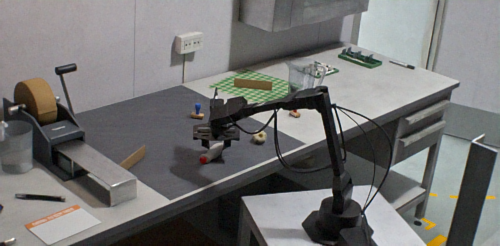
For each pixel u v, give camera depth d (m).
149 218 1.870
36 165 2.043
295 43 3.248
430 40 4.369
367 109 2.682
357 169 3.458
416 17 4.435
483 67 4.232
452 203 3.651
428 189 3.325
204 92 2.703
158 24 2.577
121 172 1.913
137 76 2.593
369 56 3.210
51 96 2.101
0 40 2.109
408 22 4.489
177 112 2.498
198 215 2.935
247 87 2.777
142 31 2.531
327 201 1.990
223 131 2.037
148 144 2.238
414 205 3.265
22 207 1.821
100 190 1.943
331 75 3.016
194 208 2.985
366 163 3.529
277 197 2.150
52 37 2.250
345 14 3.118
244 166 2.152
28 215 1.788
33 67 2.237
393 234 2.002
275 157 2.230
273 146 2.303
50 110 2.098
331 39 3.457
